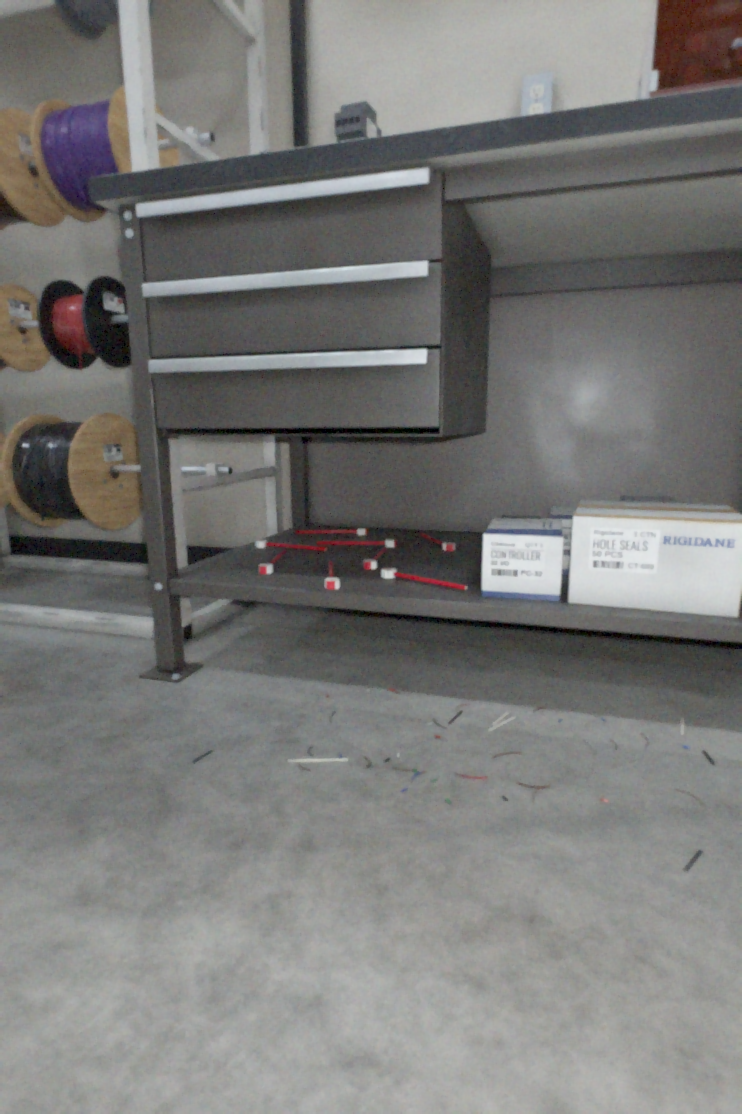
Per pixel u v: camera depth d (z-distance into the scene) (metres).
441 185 0.940
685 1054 0.506
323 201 0.995
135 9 1.197
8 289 1.627
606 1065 0.497
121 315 1.572
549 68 1.530
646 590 1.002
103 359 1.557
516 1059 0.502
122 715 1.101
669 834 0.775
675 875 0.705
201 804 0.842
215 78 1.770
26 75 1.937
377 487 1.783
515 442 1.646
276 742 1.005
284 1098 0.474
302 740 1.011
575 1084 0.483
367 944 0.614
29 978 0.578
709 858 0.732
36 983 0.573
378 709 1.119
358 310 1.013
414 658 1.361
